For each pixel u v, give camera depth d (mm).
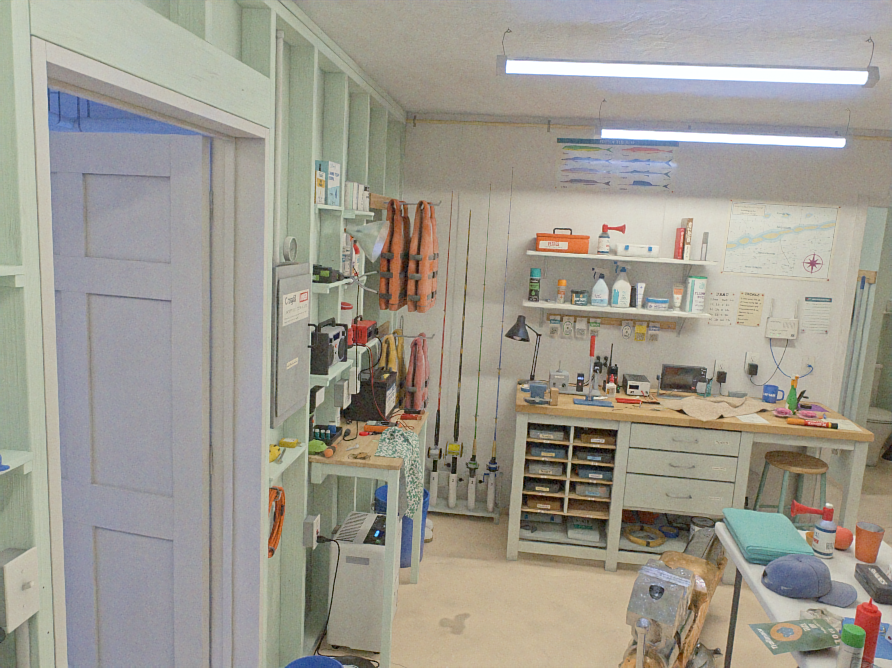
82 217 2086
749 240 3975
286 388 2264
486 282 4202
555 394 3622
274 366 2164
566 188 4057
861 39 2190
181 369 2075
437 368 4322
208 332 2072
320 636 2993
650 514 4122
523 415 3655
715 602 3469
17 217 1044
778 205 3926
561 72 2258
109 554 2259
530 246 4136
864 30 2098
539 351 4226
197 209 1986
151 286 2060
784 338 4002
